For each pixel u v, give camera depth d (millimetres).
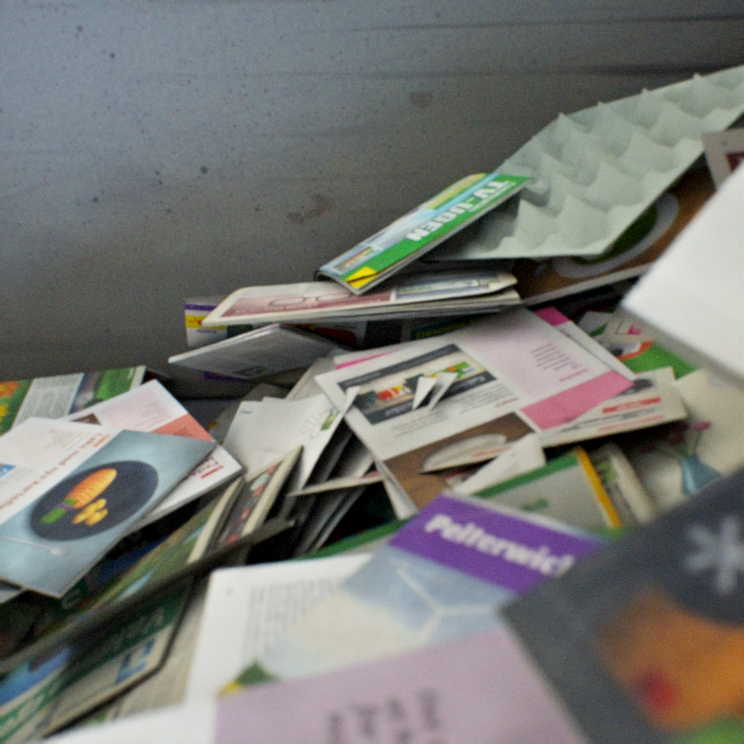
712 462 412
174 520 883
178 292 984
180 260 957
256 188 906
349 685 206
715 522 177
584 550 287
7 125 850
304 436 588
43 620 651
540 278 662
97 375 934
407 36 813
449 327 808
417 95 850
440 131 875
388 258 656
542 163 715
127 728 209
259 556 523
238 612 296
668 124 628
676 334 222
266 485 530
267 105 849
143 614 461
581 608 170
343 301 633
